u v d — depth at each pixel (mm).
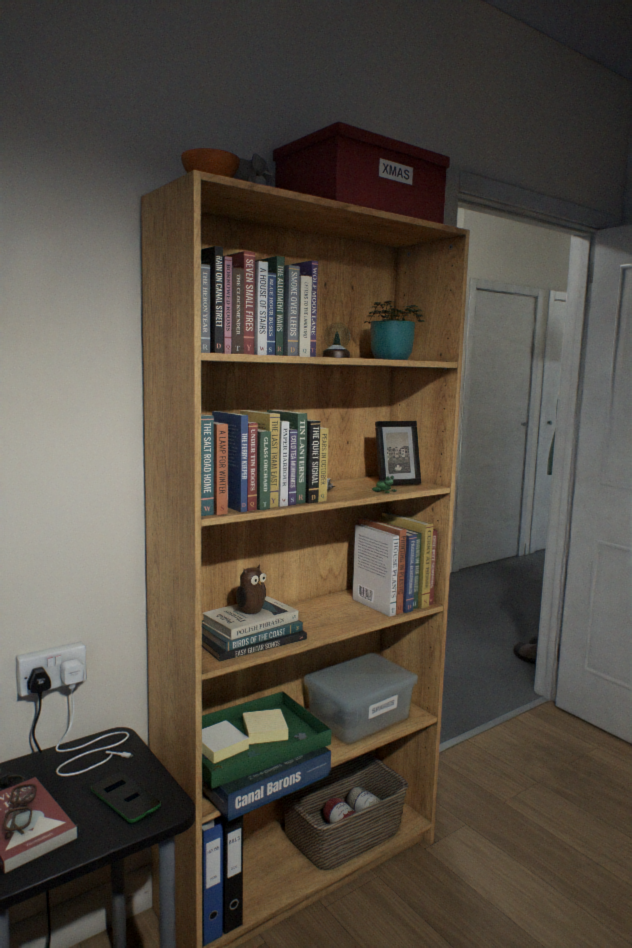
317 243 1753
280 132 1663
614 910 1766
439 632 1897
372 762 2055
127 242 1473
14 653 1451
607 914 1753
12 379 1370
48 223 1370
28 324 1374
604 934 1690
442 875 1874
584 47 2332
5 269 1334
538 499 5225
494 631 3649
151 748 1656
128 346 1507
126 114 1432
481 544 4872
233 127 1585
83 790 1343
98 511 1519
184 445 1373
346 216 1540
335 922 1706
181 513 1409
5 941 1125
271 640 1564
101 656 1573
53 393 1423
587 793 2257
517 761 2433
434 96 1951
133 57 1425
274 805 1940
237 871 1570
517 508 5075
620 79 2491
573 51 2303
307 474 1554
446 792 2244
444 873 1882
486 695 2925
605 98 2452
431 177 1627
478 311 4494
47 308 1392
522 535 5137
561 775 2355
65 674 1457
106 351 1479
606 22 2281
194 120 1525
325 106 1731
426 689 1957
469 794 2237
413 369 1904
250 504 1466
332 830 1754
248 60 1584
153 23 1440
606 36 2347
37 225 1358
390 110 1861
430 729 1955
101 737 1531
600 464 2582
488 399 4687
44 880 1109
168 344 1400
